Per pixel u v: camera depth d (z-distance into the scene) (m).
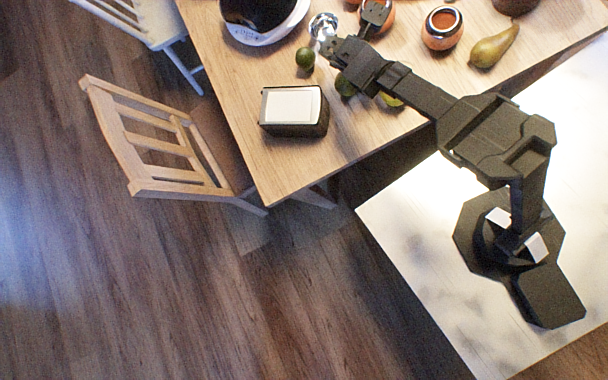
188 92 1.927
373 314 1.485
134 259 1.864
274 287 1.625
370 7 0.691
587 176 0.747
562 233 0.737
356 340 1.489
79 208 2.021
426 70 0.829
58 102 2.195
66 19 2.287
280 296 1.610
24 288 2.047
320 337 1.533
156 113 1.219
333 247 1.576
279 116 0.812
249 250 1.687
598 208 0.733
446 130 0.471
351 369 1.477
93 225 1.974
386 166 1.564
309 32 0.870
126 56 2.093
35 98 2.258
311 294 1.572
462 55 0.811
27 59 2.335
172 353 1.720
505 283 0.752
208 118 1.331
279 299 1.610
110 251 1.915
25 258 2.080
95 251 1.943
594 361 1.252
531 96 0.801
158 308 1.779
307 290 1.580
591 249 0.726
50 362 1.917
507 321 0.749
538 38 0.770
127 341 1.801
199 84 1.914
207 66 1.007
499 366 0.740
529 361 0.727
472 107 0.466
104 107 0.974
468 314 0.771
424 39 0.792
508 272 0.754
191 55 1.959
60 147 2.133
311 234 1.613
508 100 0.447
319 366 1.515
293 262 1.617
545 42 0.765
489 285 0.768
